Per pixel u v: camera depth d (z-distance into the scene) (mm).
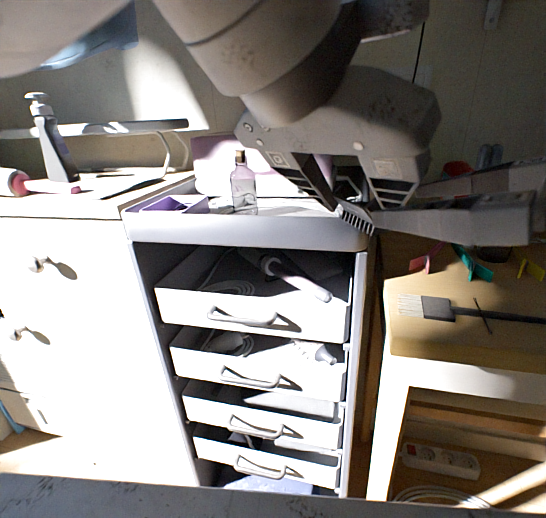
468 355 296
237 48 135
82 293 606
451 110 605
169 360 584
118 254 538
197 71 690
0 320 852
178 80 708
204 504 200
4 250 608
